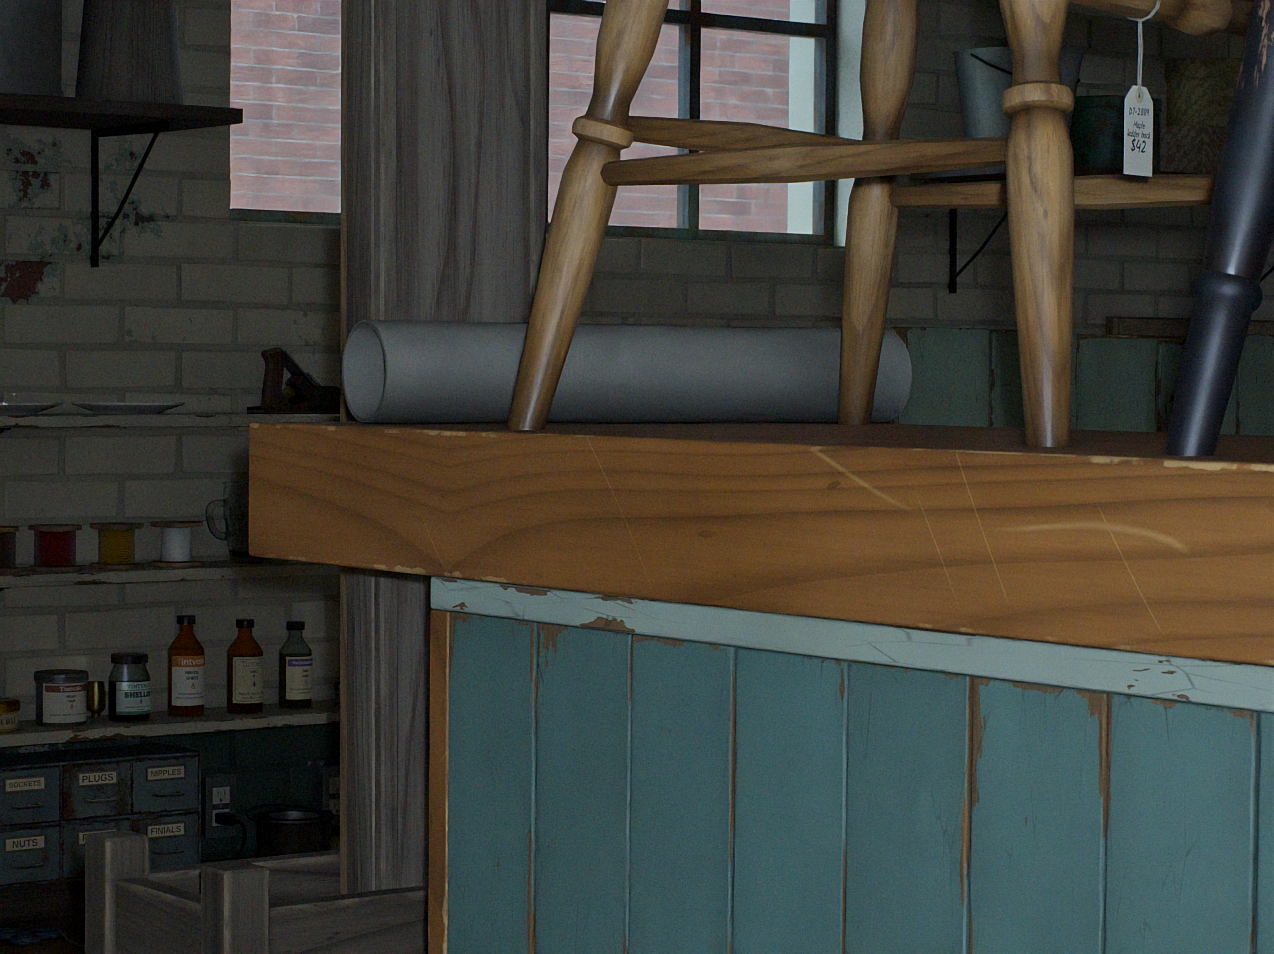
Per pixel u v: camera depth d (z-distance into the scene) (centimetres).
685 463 166.5
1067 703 143.8
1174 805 138.5
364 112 223.8
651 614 169.1
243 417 521.0
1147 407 389.8
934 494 150.8
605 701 172.7
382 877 223.4
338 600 554.2
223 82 535.9
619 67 185.3
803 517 158.8
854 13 630.7
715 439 166.8
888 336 219.2
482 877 182.6
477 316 229.0
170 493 532.2
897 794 153.3
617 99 185.8
